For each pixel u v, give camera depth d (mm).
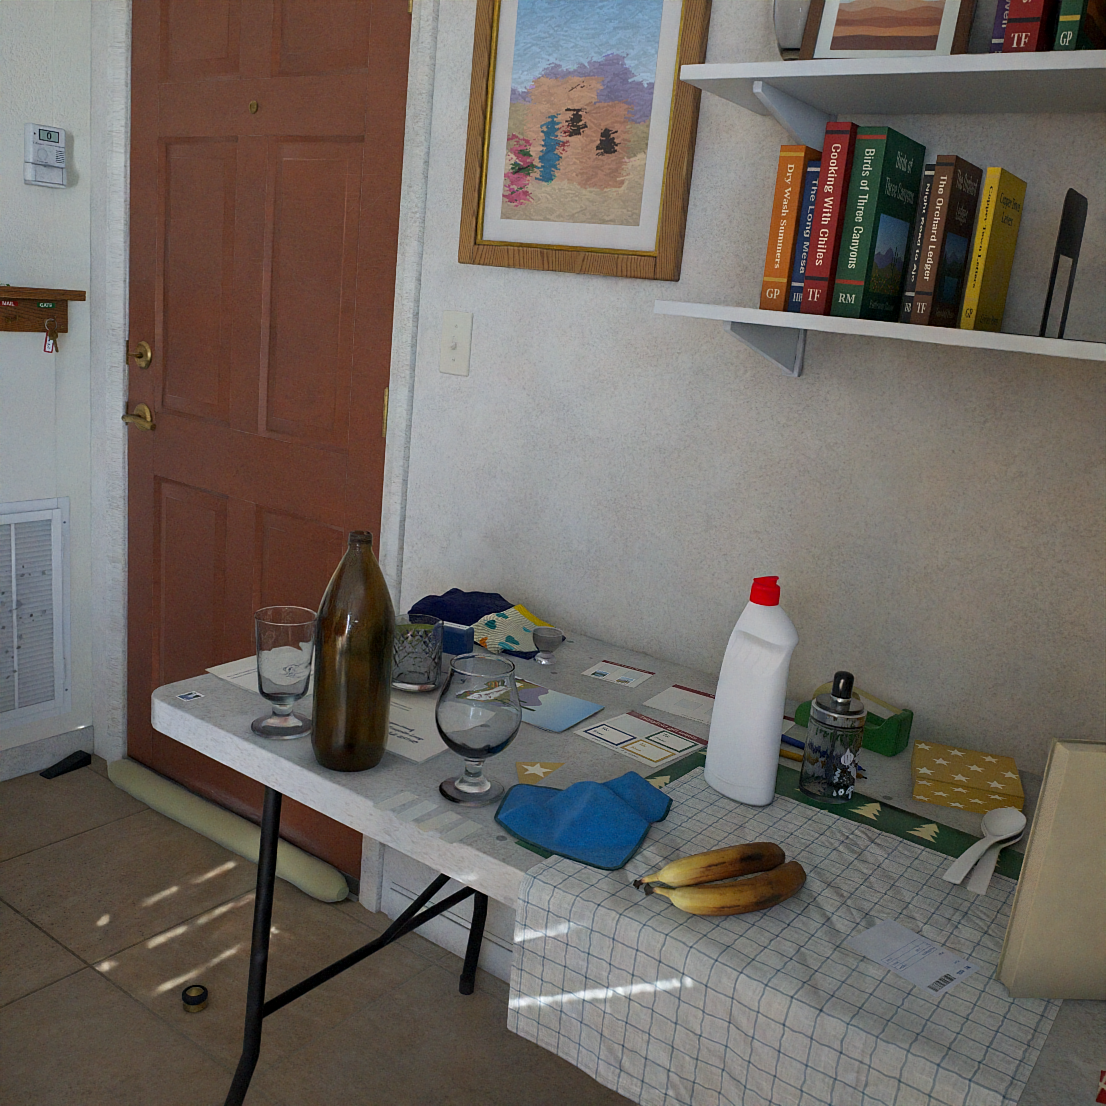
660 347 1735
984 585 1491
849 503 1587
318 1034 1915
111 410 2610
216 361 2388
